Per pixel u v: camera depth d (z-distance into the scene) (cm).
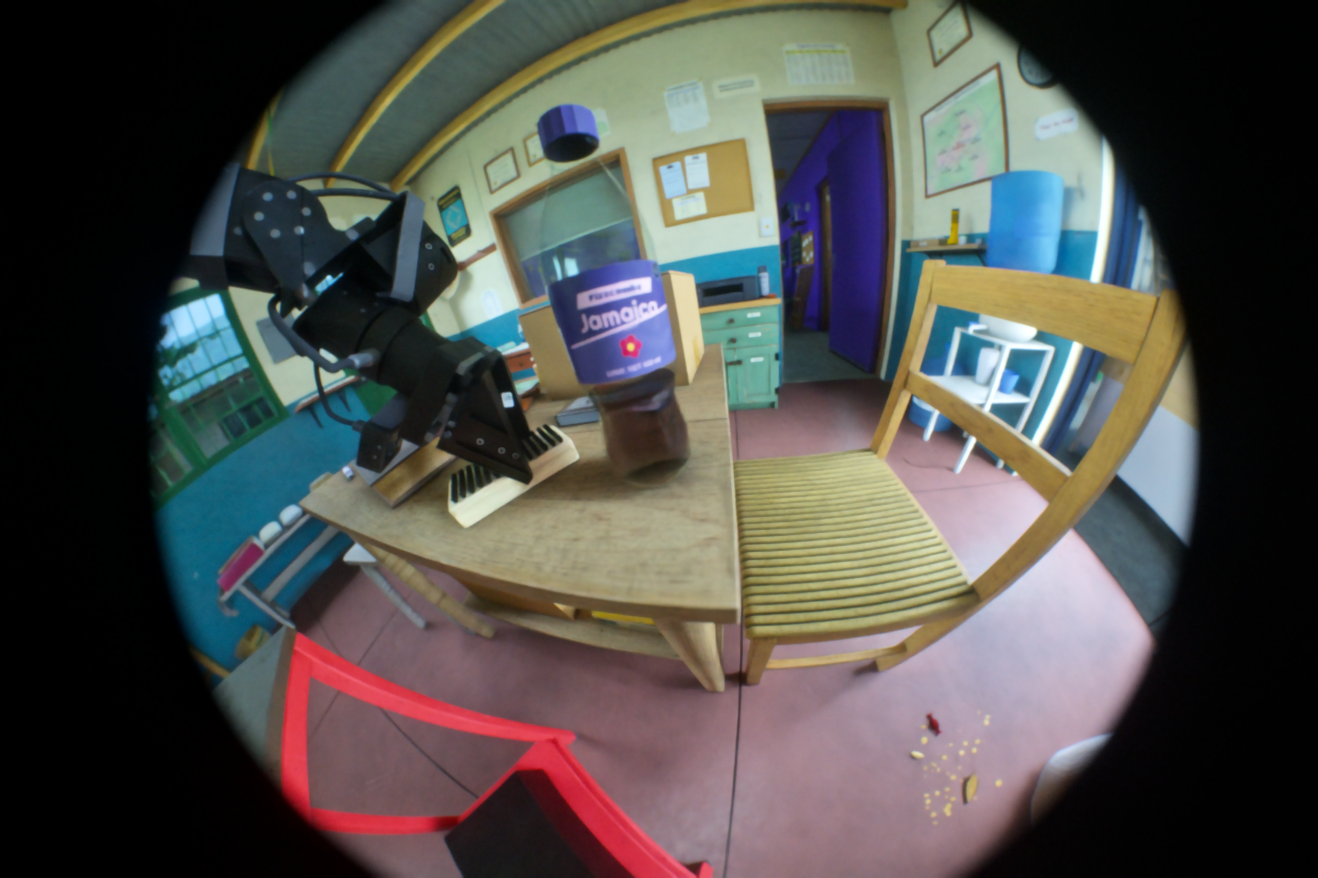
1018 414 73.5
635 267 11.1
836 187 167.7
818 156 212.3
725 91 96.7
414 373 13.9
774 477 56.0
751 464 61.0
